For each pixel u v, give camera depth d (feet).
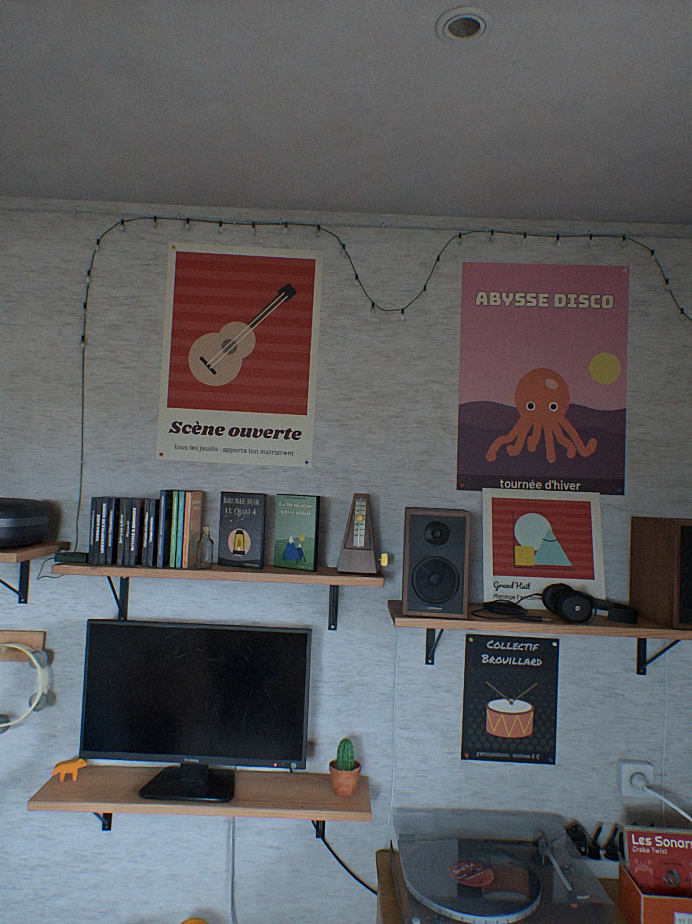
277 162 5.272
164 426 6.115
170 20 3.710
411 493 6.107
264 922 5.997
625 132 4.656
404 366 6.139
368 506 5.673
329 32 3.746
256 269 6.157
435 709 6.052
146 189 5.876
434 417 6.127
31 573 6.080
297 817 5.312
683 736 6.050
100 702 5.618
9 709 6.045
